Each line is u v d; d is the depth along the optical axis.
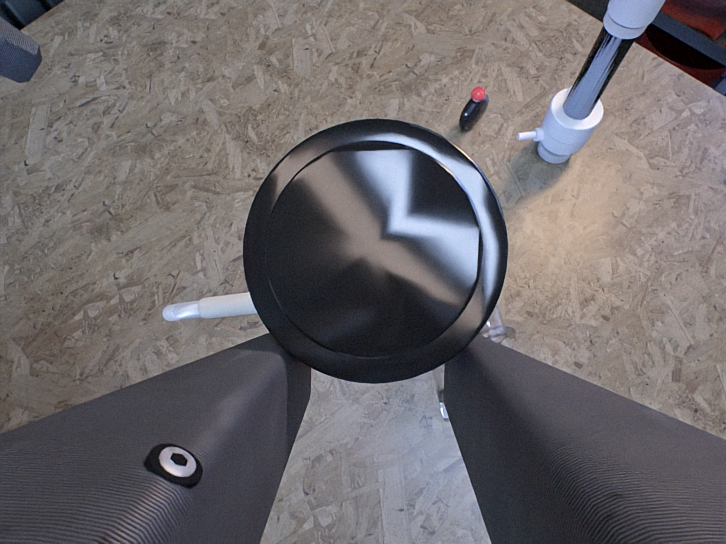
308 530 0.606
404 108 0.812
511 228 0.729
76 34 0.904
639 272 0.696
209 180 0.783
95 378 0.684
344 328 0.074
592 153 0.765
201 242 0.747
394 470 0.624
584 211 0.733
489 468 0.062
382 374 0.073
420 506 0.608
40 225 0.771
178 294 0.720
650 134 0.772
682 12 1.266
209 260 0.736
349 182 0.075
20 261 0.751
